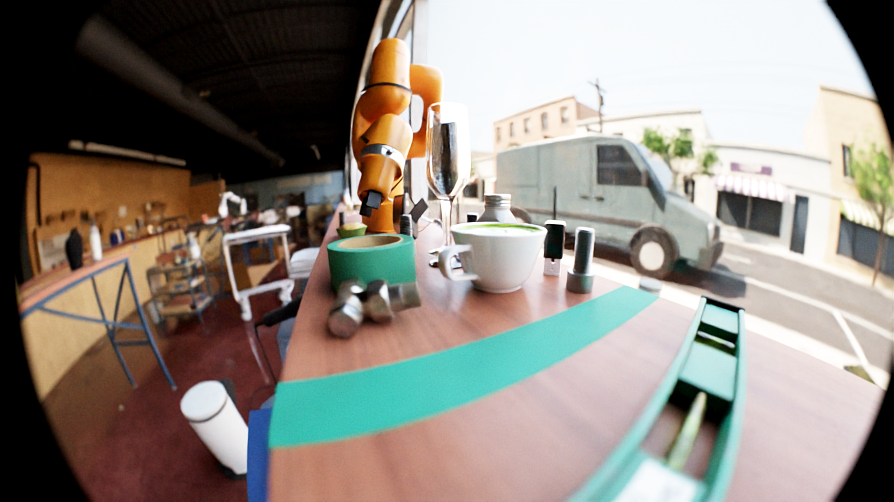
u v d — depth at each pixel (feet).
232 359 4.668
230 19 4.696
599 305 0.682
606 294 0.757
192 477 1.343
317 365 0.429
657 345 0.449
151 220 10.775
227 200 31.983
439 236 1.885
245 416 3.135
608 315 0.617
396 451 0.265
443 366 0.454
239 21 5.153
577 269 0.788
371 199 1.135
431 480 0.225
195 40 4.416
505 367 0.447
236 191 32.561
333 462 0.231
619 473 0.168
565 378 0.402
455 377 0.423
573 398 0.350
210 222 7.012
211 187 19.661
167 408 2.266
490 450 0.271
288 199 37.854
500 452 0.266
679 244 9.114
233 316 6.892
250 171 33.114
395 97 1.220
